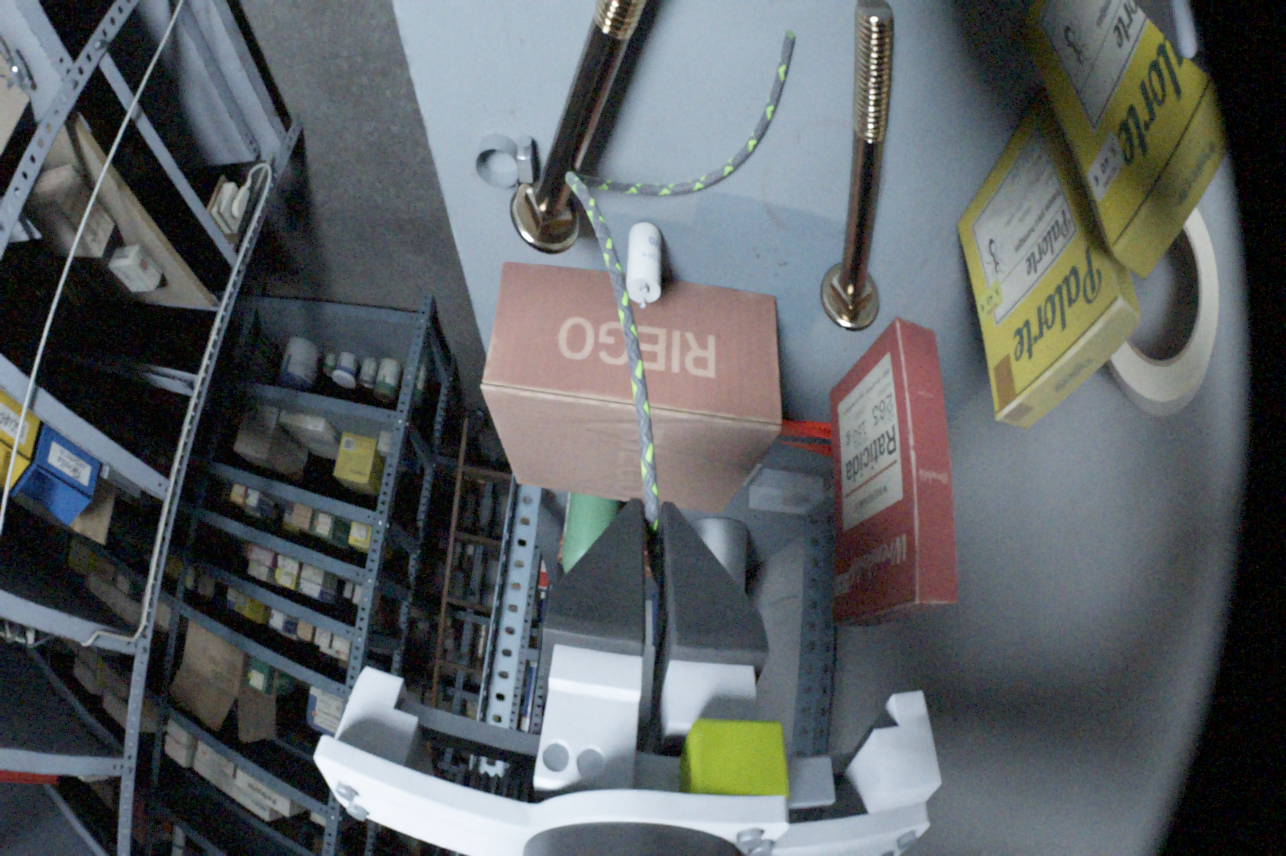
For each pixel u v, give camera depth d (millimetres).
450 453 3237
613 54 188
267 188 1111
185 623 1613
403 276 1747
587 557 140
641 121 238
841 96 187
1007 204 159
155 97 984
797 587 766
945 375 318
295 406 1760
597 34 184
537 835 91
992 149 162
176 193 1544
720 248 294
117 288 1033
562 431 352
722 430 300
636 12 174
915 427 261
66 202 635
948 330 278
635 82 220
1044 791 149
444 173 297
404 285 1791
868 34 144
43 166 644
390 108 1158
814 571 635
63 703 748
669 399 301
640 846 77
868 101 165
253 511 1735
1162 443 95
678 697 104
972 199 191
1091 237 97
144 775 1415
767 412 287
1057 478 213
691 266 315
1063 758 140
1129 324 82
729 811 78
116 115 1084
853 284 242
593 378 314
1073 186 106
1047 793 145
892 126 186
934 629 364
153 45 850
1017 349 154
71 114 545
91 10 743
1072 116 86
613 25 178
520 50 220
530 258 346
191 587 1741
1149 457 108
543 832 90
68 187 633
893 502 270
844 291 252
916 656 387
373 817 114
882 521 280
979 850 200
